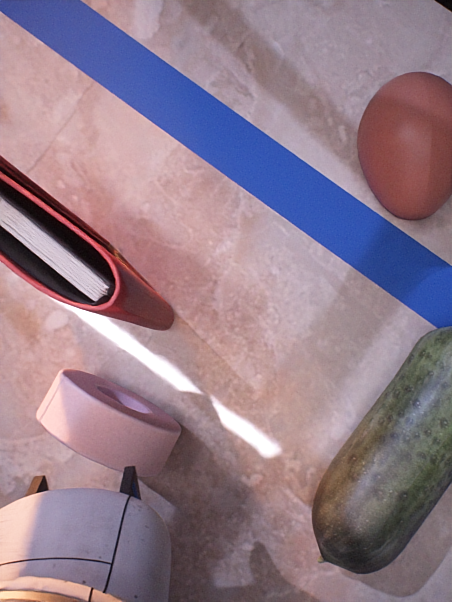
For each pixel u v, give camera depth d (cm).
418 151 26.4
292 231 31.6
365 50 32.8
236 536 29.7
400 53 32.8
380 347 30.9
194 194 31.8
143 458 24.5
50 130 32.1
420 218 28.9
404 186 27.4
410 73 27.8
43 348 30.8
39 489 21.3
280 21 32.9
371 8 33.1
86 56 32.6
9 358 30.7
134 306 18.5
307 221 31.6
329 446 30.3
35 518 17.4
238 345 30.8
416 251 31.5
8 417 30.3
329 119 32.3
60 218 15.9
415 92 26.6
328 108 32.4
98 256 31.3
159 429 24.7
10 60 32.6
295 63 32.7
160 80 32.5
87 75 32.5
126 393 29.0
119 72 32.5
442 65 32.7
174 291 31.2
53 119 32.2
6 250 16.7
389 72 32.6
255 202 31.7
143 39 32.8
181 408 30.5
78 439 23.5
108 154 32.0
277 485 30.0
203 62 32.6
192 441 30.3
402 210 28.4
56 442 30.2
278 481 30.1
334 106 32.4
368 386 30.7
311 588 29.5
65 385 24.7
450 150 26.5
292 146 32.1
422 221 31.7
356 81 32.6
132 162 32.0
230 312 31.0
